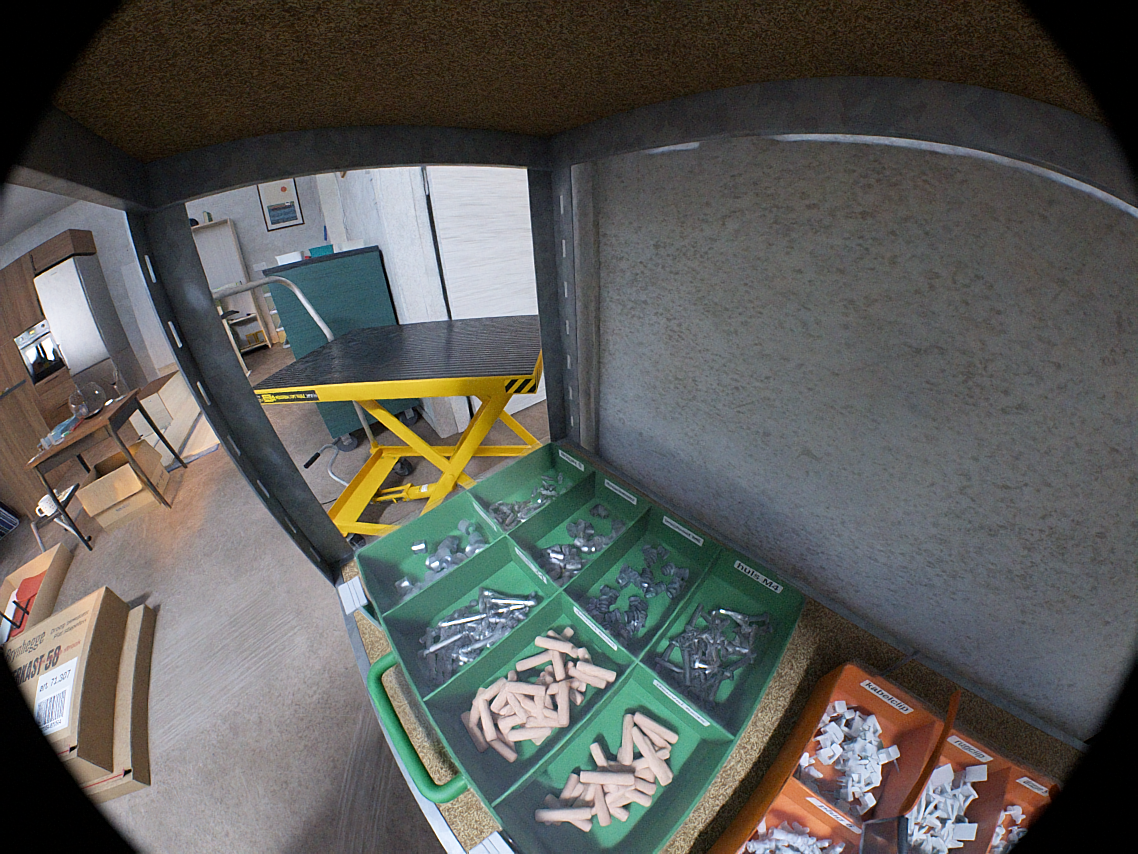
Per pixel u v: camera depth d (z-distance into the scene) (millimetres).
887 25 55
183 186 118
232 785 307
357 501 987
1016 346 117
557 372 449
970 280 130
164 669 463
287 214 3079
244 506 1073
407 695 205
